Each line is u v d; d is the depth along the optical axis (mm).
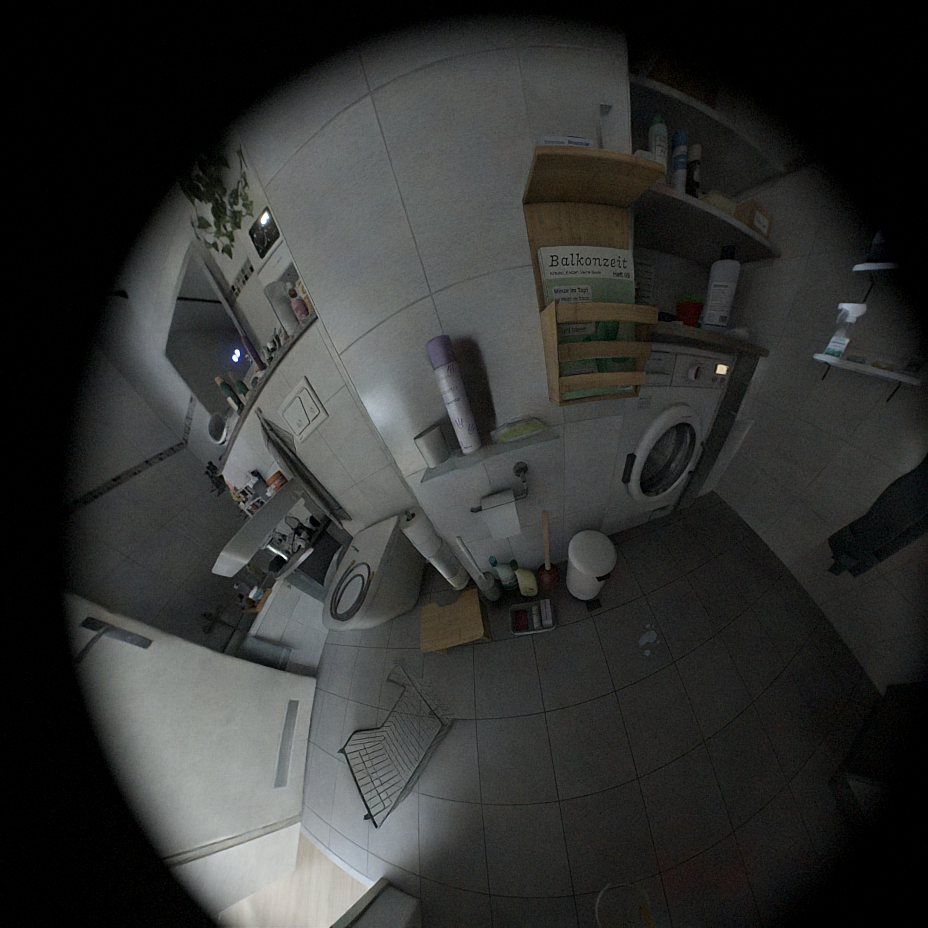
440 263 158
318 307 136
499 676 618
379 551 599
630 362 262
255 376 279
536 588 777
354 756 400
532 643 679
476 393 341
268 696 332
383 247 114
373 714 541
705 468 609
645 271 394
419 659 714
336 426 455
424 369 285
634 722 386
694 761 224
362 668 702
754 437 481
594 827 209
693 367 311
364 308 172
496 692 578
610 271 159
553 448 461
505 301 221
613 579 757
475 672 644
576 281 177
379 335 215
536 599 803
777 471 391
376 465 607
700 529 743
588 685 519
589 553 578
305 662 640
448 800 320
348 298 150
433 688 618
